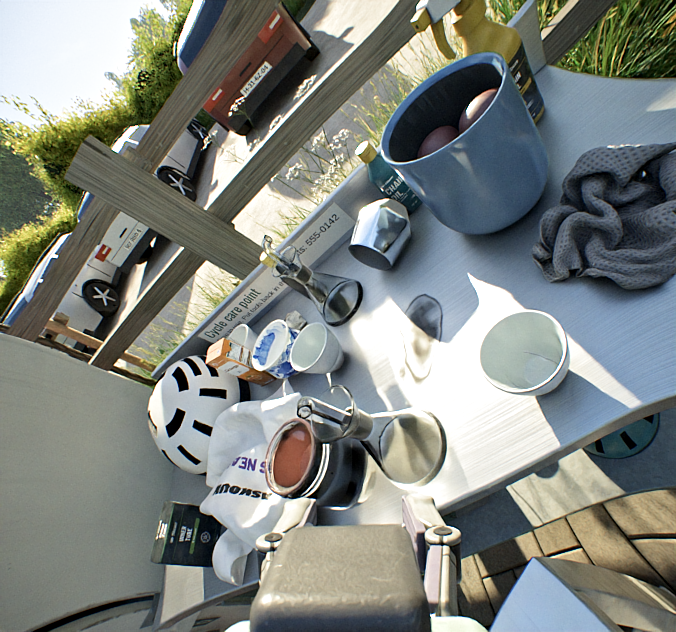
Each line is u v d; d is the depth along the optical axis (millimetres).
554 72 524
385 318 545
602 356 325
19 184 41905
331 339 527
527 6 496
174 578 619
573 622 337
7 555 601
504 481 345
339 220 678
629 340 314
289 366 597
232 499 509
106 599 637
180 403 647
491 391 387
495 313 424
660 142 376
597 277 358
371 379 511
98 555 654
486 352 350
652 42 1279
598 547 901
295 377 633
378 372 507
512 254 443
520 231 449
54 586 611
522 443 343
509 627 361
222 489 526
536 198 416
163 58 9162
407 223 542
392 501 409
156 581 694
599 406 309
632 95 423
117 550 677
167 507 557
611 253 332
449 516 501
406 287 543
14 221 47448
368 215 545
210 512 508
